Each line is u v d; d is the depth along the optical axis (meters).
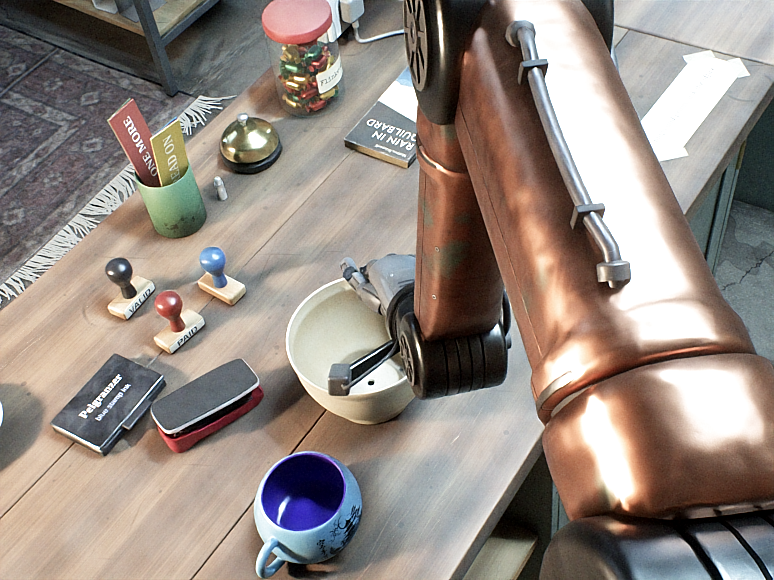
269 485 1.046
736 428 0.347
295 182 1.389
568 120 0.429
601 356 0.369
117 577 1.037
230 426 1.139
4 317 1.282
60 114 3.037
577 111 0.432
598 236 0.384
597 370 0.369
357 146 1.410
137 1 2.802
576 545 0.346
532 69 0.438
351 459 1.095
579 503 0.378
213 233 1.341
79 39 3.279
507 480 1.059
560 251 0.399
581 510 0.377
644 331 0.366
